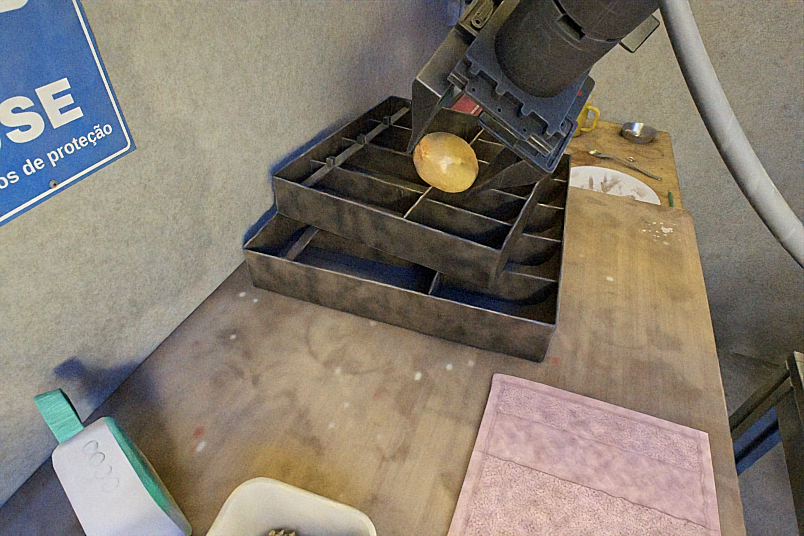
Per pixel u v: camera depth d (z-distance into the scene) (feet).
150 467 1.054
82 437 0.930
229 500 0.896
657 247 1.922
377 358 1.453
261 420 1.278
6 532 1.030
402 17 2.693
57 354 1.142
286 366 1.421
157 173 1.301
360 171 1.970
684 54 0.387
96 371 1.273
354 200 1.796
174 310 1.517
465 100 3.104
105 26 1.037
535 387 1.362
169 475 1.151
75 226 1.102
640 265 1.829
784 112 3.420
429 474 1.172
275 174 1.629
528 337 1.380
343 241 1.789
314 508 0.922
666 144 3.588
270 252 1.750
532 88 0.868
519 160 0.958
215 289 1.678
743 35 3.225
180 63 1.272
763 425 1.650
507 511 1.089
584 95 1.038
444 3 3.371
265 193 1.845
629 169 3.251
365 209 1.487
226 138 1.539
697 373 1.426
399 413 1.305
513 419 1.279
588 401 1.327
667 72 3.566
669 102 3.696
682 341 1.527
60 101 0.978
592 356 1.473
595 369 1.434
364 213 1.500
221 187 1.582
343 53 2.142
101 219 1.167
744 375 4.745
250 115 1.626
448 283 1.669
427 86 0.909
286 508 0.968
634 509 1.094
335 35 2.029
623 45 1.036
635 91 3.743
